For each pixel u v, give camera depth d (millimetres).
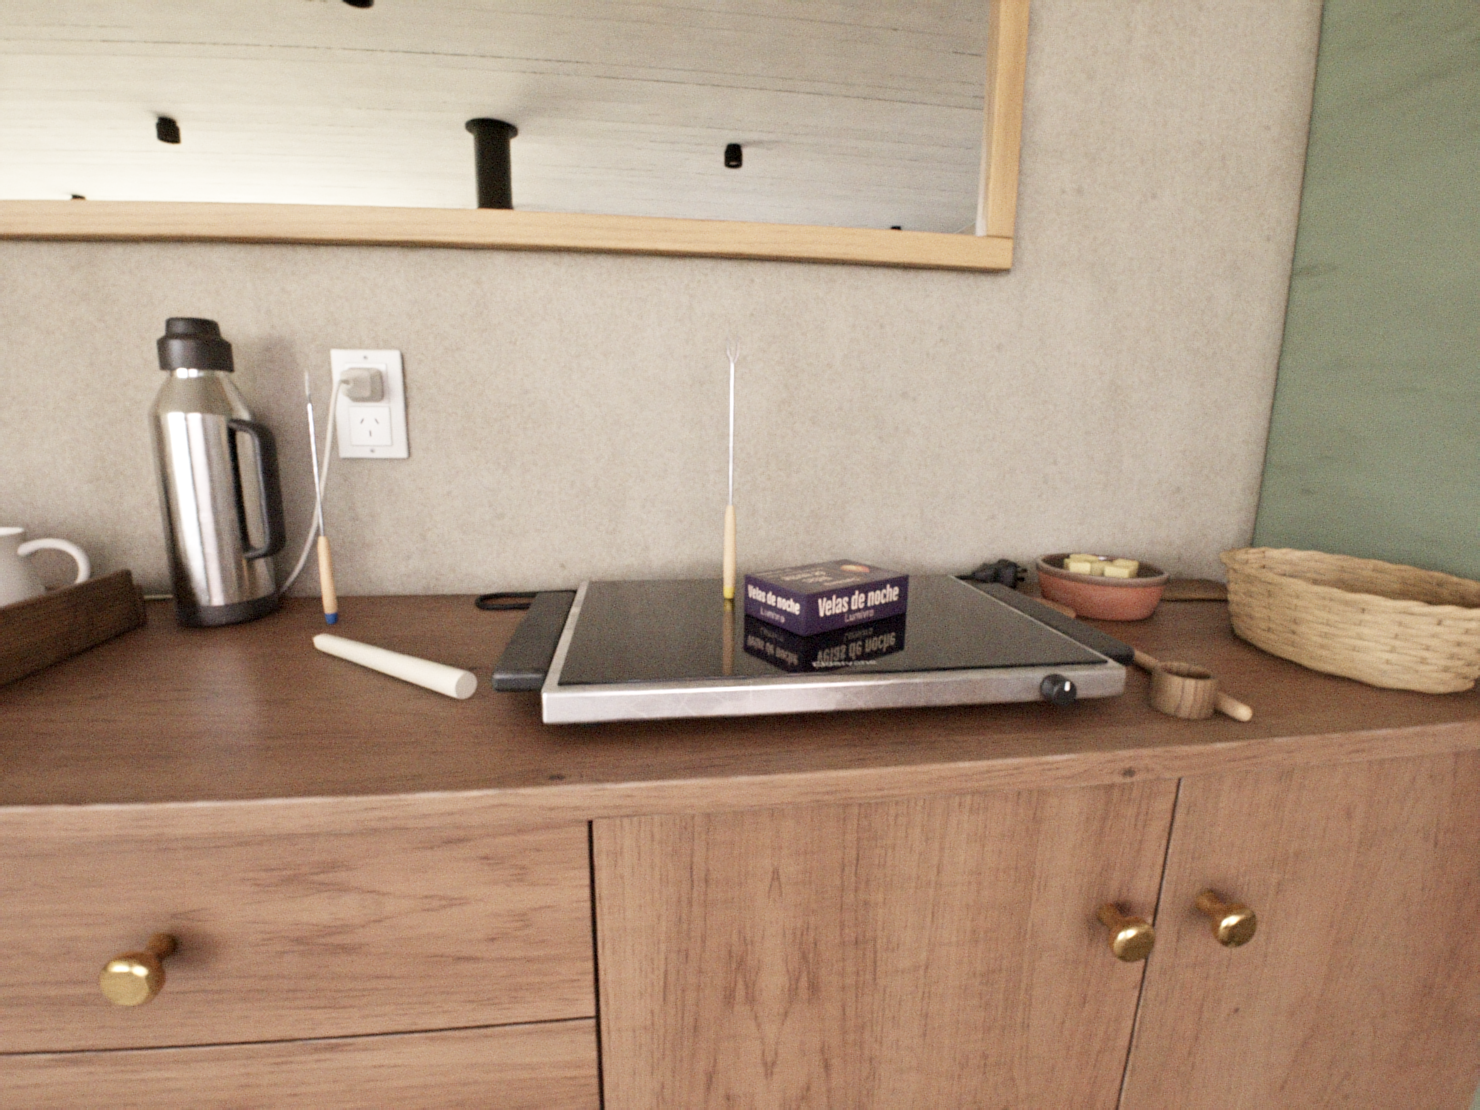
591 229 723
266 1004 405
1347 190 791
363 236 694
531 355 766
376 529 780
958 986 474
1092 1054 507
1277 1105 551
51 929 377
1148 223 834
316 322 729
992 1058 493
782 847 431
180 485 629
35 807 352
